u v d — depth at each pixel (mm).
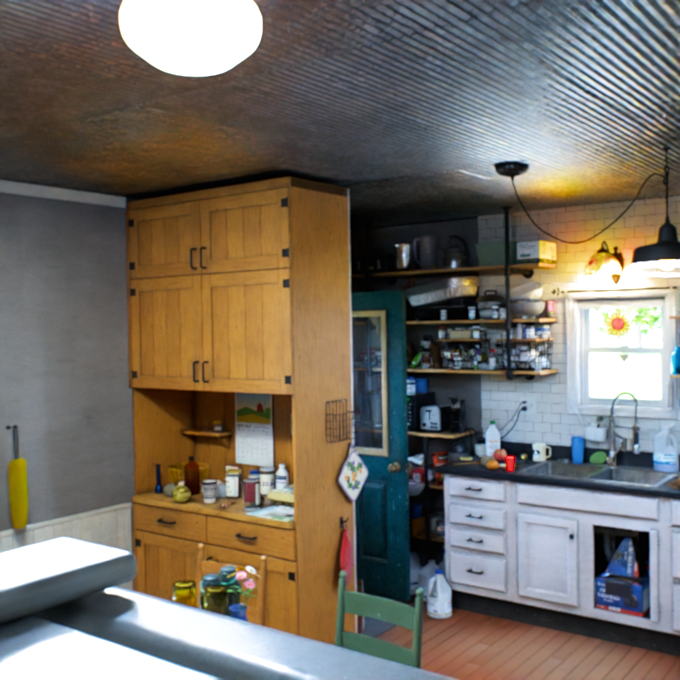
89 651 336
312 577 3976
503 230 5584
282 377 3891
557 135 3249
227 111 2792
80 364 4307
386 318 5397
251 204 3984
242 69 2342
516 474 4892
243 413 4673
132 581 4576
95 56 2206
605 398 5244
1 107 2679
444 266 5582
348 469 4180
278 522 3910
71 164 3630
